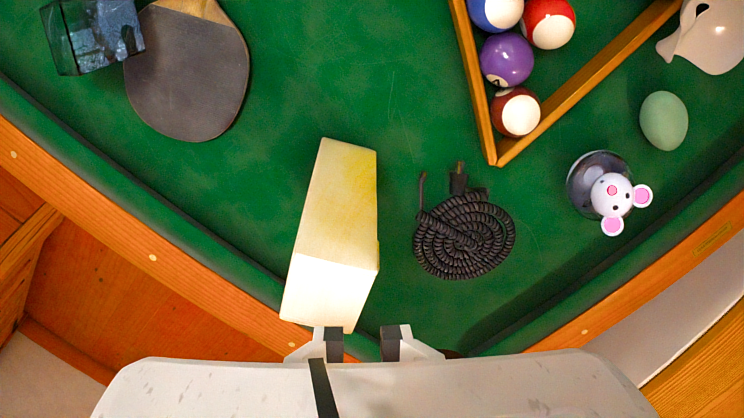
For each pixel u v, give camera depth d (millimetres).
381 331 202
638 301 551
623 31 388
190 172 511
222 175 513
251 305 571
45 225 1378
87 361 2027
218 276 543
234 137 484
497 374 146
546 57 417
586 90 402
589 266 575
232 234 563
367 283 320
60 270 1689
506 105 403
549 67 423
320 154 441
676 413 811
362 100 455
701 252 497
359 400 135
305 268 314
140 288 1714
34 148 443
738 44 359
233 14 405
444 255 567
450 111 458
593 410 120
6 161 454
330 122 471
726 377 736
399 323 647
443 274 574
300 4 399
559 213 526
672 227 484
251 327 597
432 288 604
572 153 478
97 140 488
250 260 567
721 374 727
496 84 400
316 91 451
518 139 443
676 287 770
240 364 155
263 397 135
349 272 314
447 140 477
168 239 516
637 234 541
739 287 620
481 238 543
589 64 409
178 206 541
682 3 316
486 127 433
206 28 399
